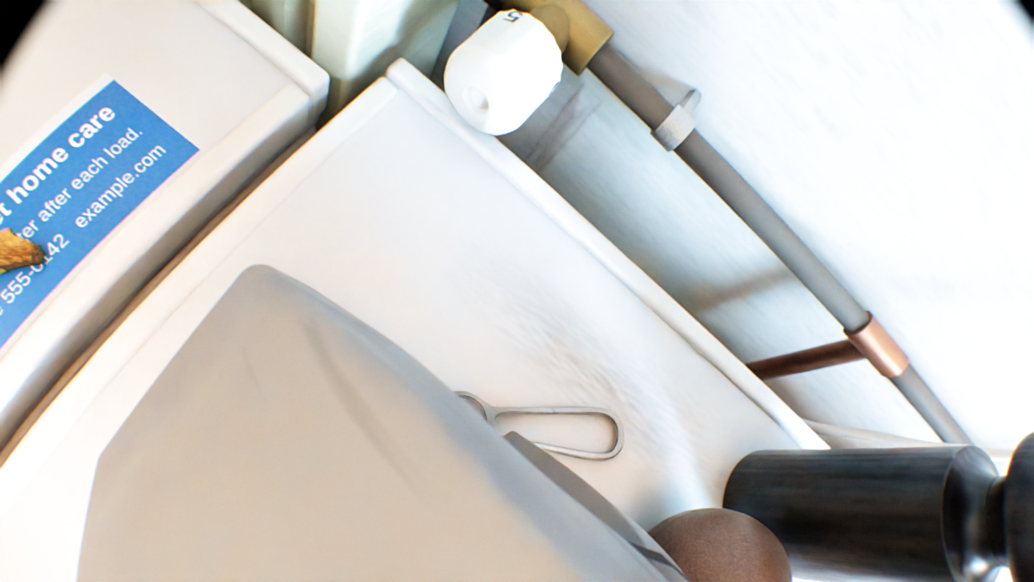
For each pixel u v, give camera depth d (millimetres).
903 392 281
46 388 162
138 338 160
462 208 216
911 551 164
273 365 79
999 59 163
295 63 194
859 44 191
